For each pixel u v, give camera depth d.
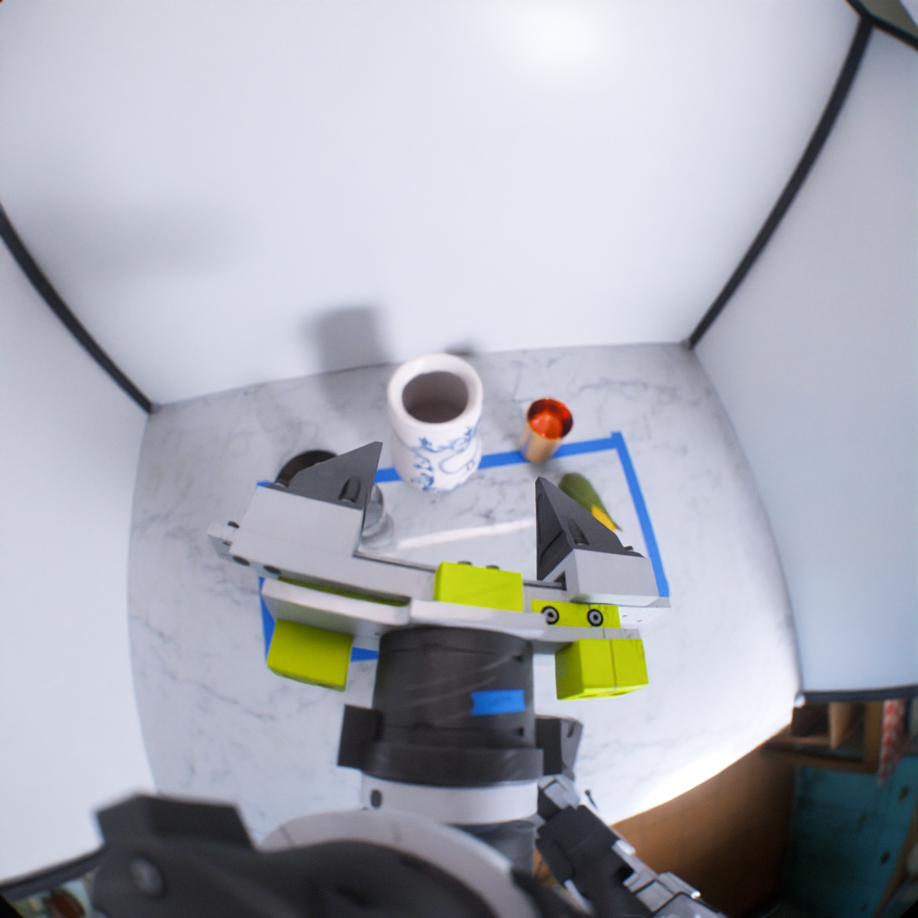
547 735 0.106
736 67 0.231
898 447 0.321
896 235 0.231
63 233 0.273
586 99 0.324
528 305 0.680
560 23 0.226
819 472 0.508
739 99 0.279
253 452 0.661
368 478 0.164
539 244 0.551
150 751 0.380
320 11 0.182
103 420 0.520
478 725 0.089
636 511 0.653
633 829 0.881
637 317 0.747
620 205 0.487
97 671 0.358
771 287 0.552
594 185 0.452
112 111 0.176
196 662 0.483
